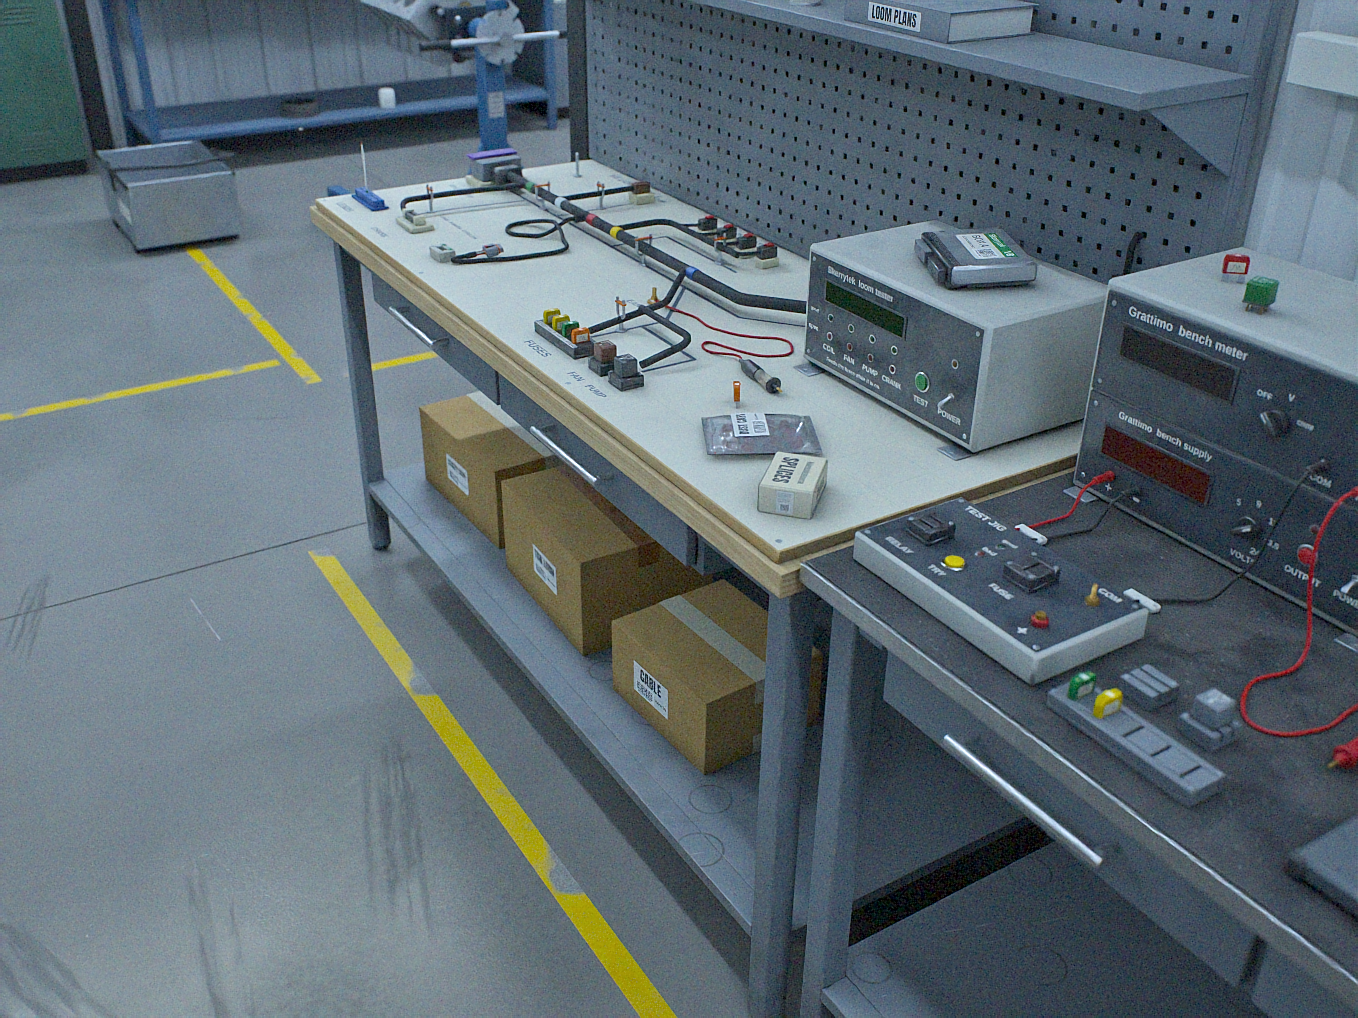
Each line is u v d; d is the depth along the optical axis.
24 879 2.324
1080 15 1.866
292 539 3.365
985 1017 1.842
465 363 2.425
